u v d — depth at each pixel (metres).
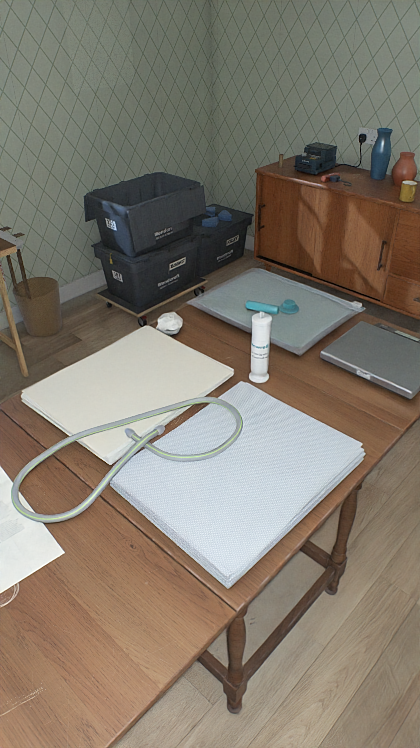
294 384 1.629
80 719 0.888
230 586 1.076
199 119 3.855
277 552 1.152
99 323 3.380
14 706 0.904
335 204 3.036
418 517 2.133
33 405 1.529
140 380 1.608
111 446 1.382
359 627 1.770
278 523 1.156
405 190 2.747
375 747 1.479
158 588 1.086
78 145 3.223
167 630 1.014
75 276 3.605
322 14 3.040
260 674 1.653
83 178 3.343
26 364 3.029
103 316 3.450
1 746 0.853
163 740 1.505
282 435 1.379
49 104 2.981
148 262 3.128
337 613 1.812
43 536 1.192
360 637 1.742
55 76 2.939
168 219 3.080
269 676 1.647
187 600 1.064
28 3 2.670
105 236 3.173
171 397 1.541
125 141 3.462
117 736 0.868
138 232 2.950
